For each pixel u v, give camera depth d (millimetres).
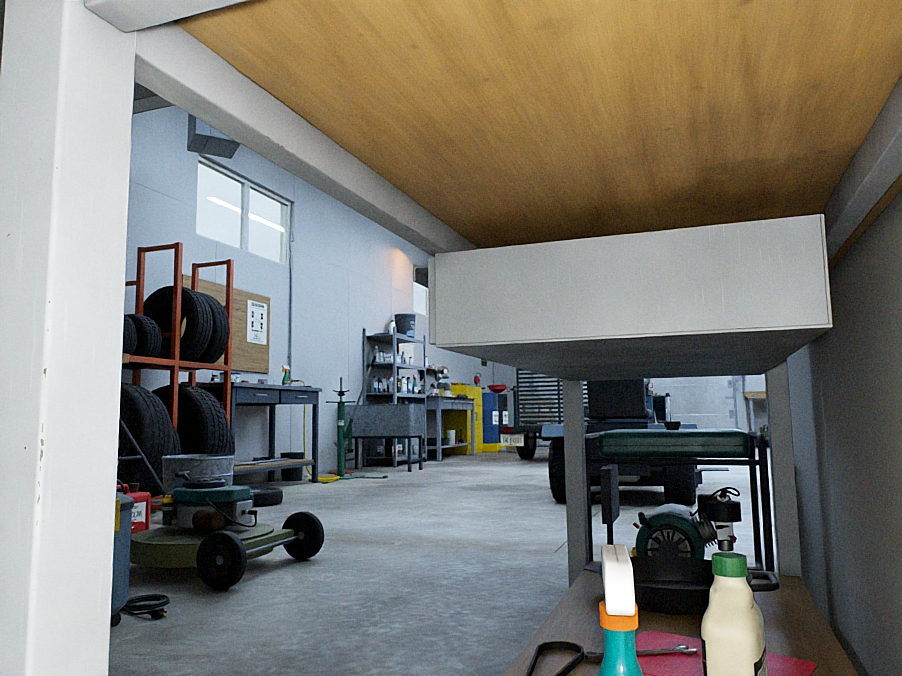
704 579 1560
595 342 901
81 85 375
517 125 633
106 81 392
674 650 1110
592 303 871
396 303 9668
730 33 485
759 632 761
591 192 825
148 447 4174
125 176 401
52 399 348
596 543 3159
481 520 3913
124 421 4271
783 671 1028
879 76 549
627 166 740
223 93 506
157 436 4239
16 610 335
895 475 969
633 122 630
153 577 2587
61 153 361
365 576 2557
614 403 4528
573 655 1114
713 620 760
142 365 4538
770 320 796
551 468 4586
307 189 7583
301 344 7305
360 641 1809
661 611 1339
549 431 4603
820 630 1225
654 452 2231
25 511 340
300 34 479
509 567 2678
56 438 349
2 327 360
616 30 479
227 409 5176
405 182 781
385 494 5329
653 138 666
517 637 1825
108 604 374
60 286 356
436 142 669
